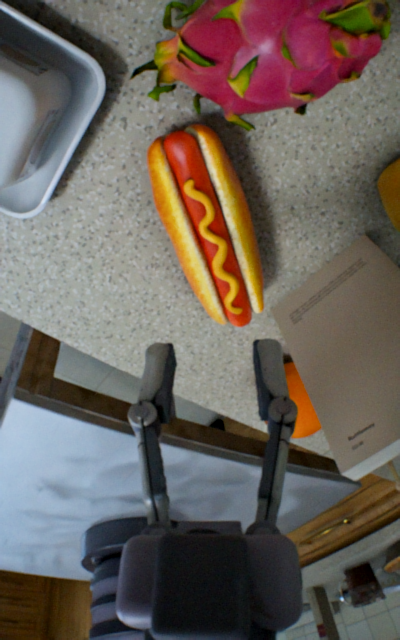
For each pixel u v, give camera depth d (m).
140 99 0.223
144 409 0.152
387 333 0.246
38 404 0.382
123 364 0.362
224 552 0.084
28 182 0.236
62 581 2.241
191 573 0.081
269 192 0.277
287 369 0.360
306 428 0.344
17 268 0.282
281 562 0.099
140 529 0.552
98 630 0.459
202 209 0.229
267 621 0.089
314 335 0.293
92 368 1.580
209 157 0.214
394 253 0.328
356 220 0.302
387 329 0.247
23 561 0.654
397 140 0.262
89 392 0.442
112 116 0.227
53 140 0.223
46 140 0.212
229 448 0.515
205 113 0.235
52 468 0.453
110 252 0.288
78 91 0.207
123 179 0.255
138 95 0.221
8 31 0.178
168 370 0.169
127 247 0.288
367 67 0.226
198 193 0.218
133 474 0.483
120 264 0.296
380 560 1.077
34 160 0.213
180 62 0.184
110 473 0.475
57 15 0.184
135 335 0.342
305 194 0.282
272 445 0.138
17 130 0.169
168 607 0.075
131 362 0.362
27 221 0.261
